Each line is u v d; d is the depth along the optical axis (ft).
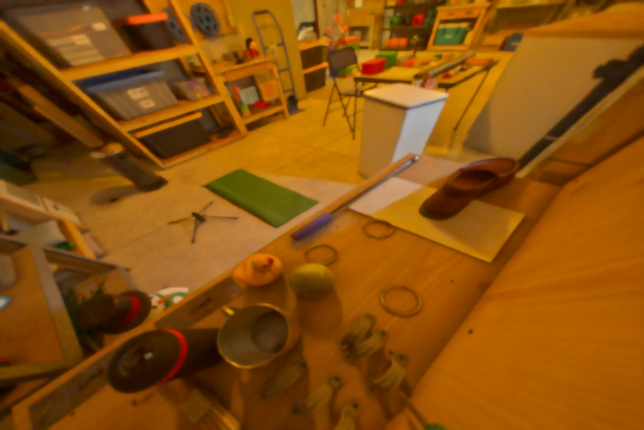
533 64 4.406
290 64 9.385
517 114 5.129
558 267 0.669
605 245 0.580
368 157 5.257
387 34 17.345
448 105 8.790
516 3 12.086
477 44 14.799
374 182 1.610
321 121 8.997
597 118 1.105
